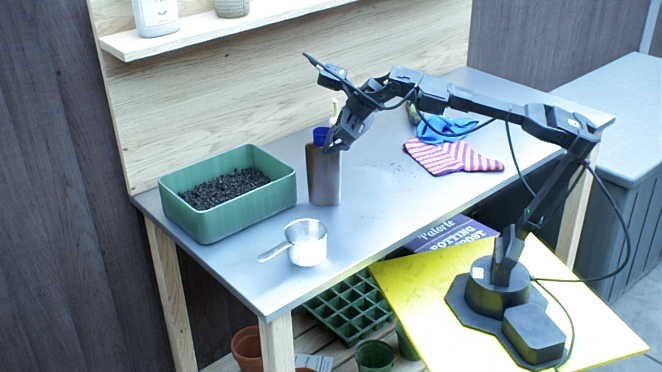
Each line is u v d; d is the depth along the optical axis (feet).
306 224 4.059
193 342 5.845
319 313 6.262
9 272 4.442
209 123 4.845
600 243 6.740
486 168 4.815
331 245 4.098
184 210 4.123
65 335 4.915
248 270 3.903
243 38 4.749
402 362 5.844
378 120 5.630
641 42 9.542
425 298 4.607
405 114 5.722
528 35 7.526
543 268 4.863
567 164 3.833
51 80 4.092
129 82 4.293
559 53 8.133
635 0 8.901
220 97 4.819
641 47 9.592
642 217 6.902
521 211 7.413
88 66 4.222
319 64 3.774
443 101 3.700
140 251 5.063
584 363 4.056
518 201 7.394
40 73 4.036
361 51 5.601
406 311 4.497
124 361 5.394
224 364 5.873
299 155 5.122
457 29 6.353
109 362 5.309
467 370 4.030
